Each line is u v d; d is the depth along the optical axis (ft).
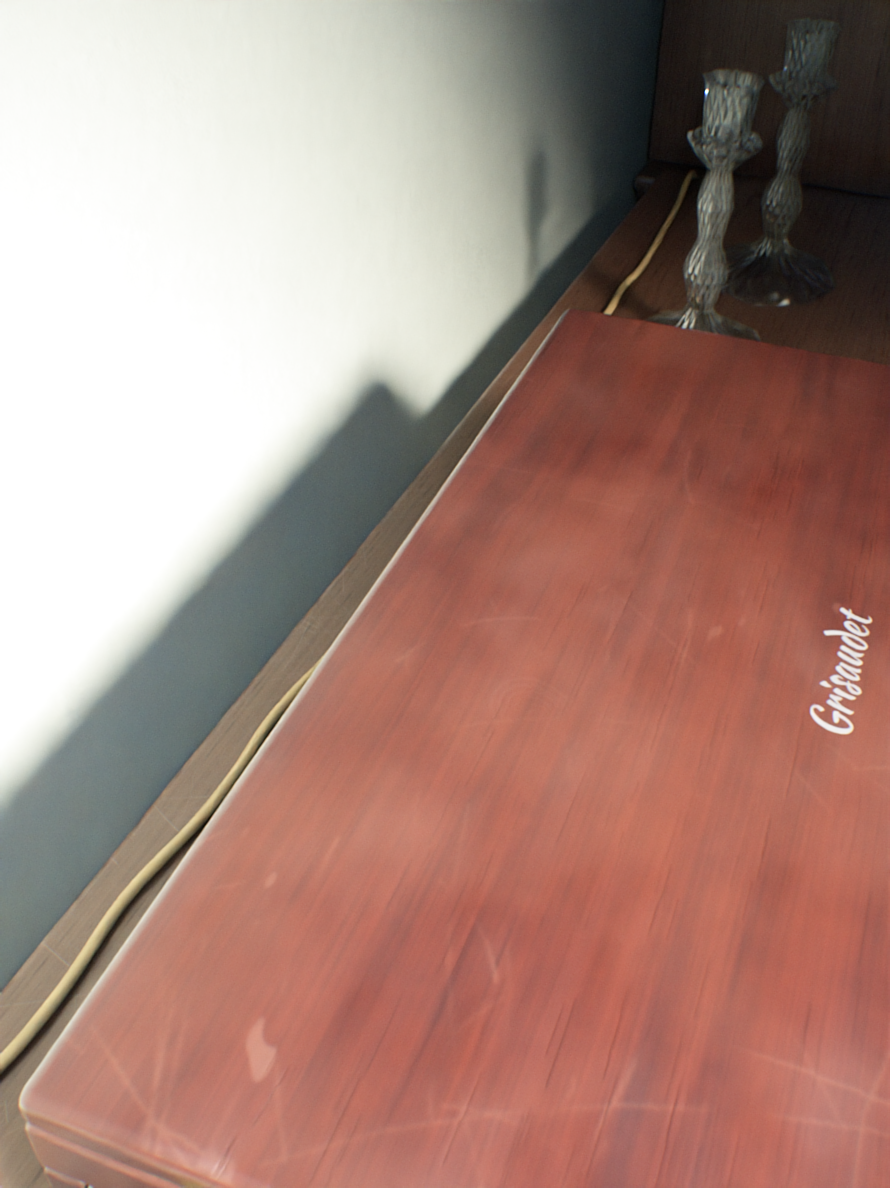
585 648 1.156
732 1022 0.859
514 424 1.459
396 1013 0.860
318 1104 0.808
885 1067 0.834
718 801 1.014
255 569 1.999
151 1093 0.812
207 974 0.882
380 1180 0.771
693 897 0.940
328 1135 0.792
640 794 1.018
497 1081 0.822
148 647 1.752
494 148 2.504
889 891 0.947
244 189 1.674
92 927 1.392
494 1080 0.823
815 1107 0.812
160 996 0.868
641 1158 0.784
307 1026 0.851
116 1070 0.824
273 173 1.733
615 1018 0.860
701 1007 0.867
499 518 1.313
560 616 1.191
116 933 1.386
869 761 1.051
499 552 1.268
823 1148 0.791
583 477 1.376
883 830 0.993
